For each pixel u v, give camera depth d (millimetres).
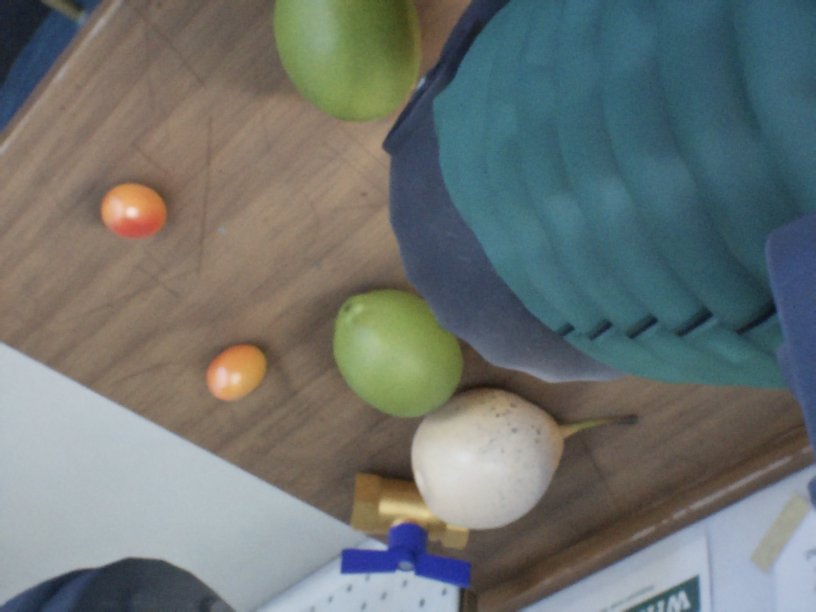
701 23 120
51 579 83
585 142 153
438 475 711
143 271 716
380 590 1014
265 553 1151
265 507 1097
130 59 609
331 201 662
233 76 610
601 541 845
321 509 868
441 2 568
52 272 724
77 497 1118
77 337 764
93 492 1109
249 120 629
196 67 609
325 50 519
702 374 174
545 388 752
